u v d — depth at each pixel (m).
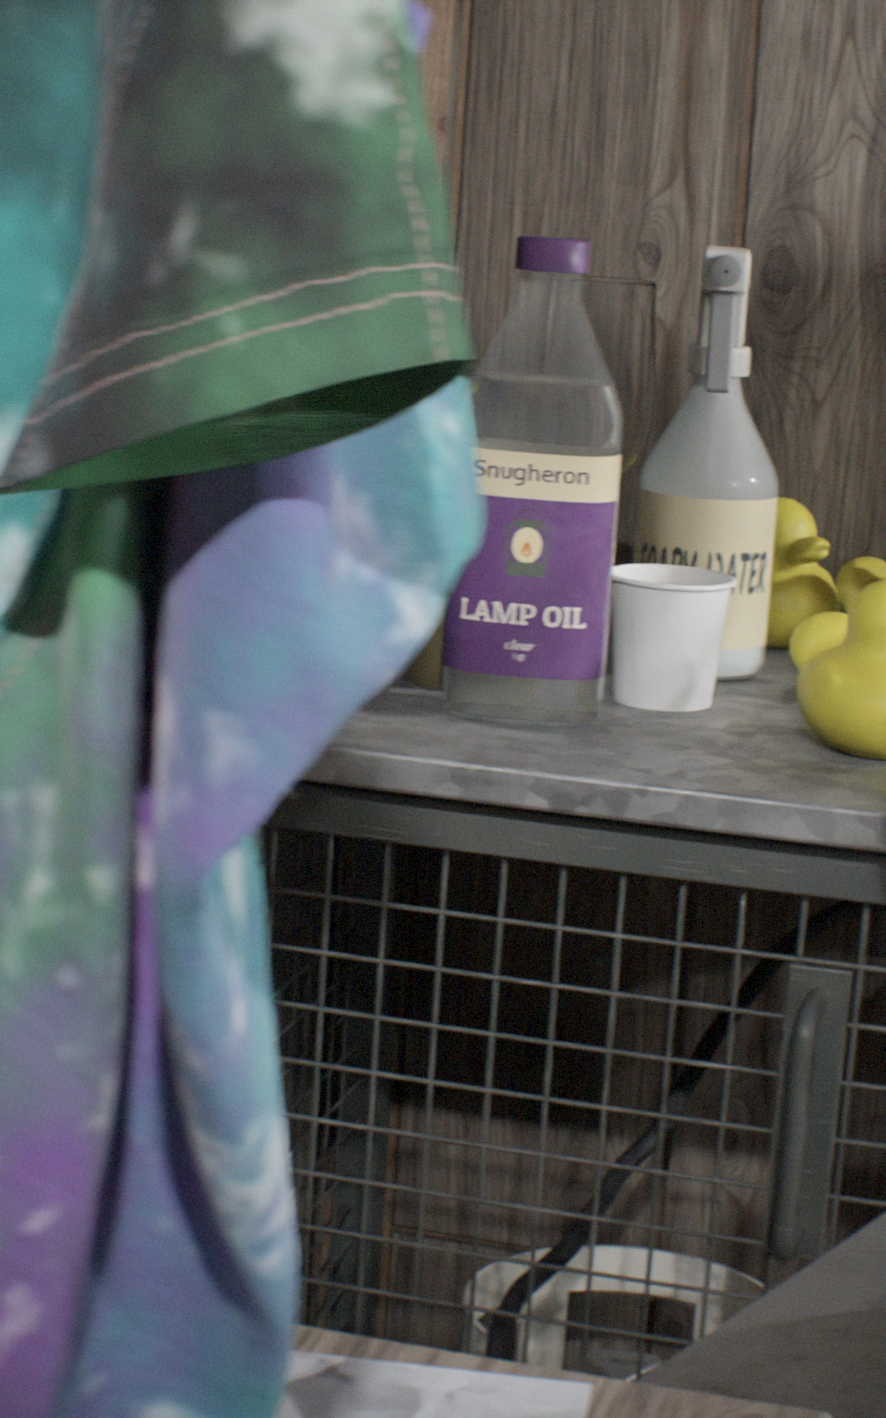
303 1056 1.827
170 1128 0.528
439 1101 1.997
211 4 0.427
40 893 0.476
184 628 0.452
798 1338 1.088
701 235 1.874
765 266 1.862
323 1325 2.039
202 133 0.423
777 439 1.874
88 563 0.456
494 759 1.420
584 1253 1.825
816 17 1.834
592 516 1.482
